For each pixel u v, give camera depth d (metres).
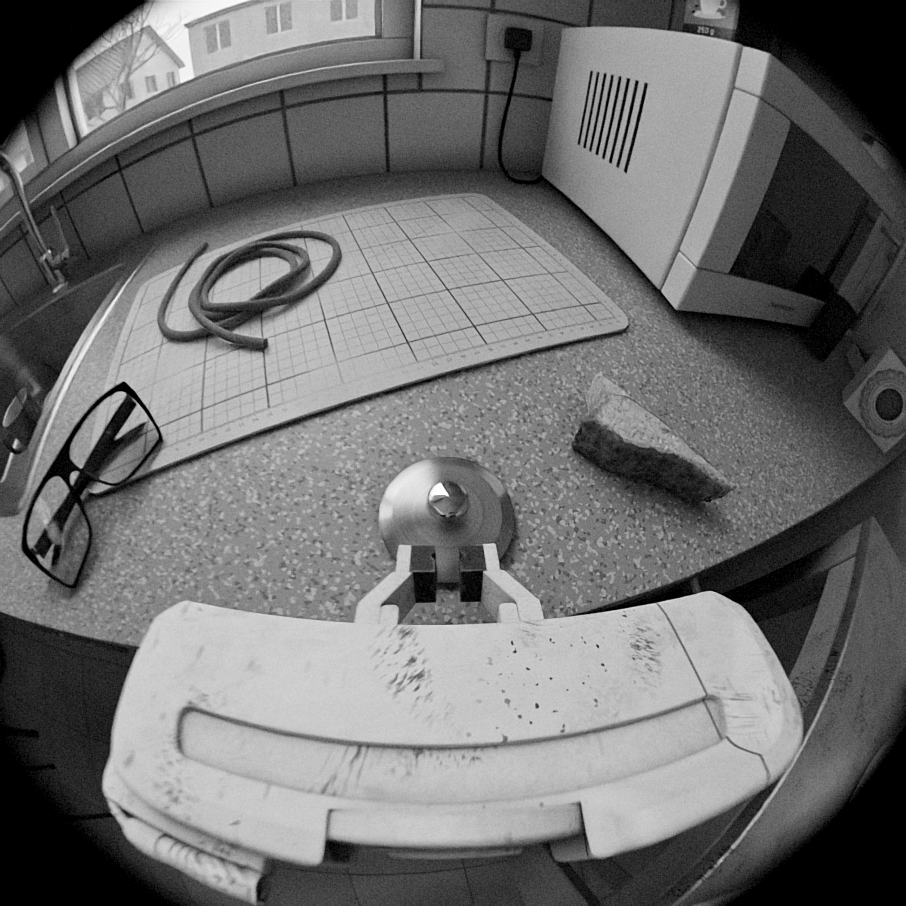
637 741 0.063
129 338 0.262
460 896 0.480
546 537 0.184
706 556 0.177
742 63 0.089
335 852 0.054
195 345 0.251
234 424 0.211
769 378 0.263
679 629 0.089
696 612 0.093
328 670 0.083
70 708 0.605
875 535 0.155
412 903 0.457
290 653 0.087
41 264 0.299
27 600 0.128
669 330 0.283
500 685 0.081
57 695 0.611
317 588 0.166
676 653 0.082
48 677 0.636
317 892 0.447
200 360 0.242
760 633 0.077
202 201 0.429
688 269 0.245
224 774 0.051
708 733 0.058
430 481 0.191
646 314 0.292
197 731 0.061
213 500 0.187
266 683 0.077
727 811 0.094
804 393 0.259
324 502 0.191
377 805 0.051
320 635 0.093
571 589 0.170
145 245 0.388
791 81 0.073
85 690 0.674
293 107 0.348
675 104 0.175
